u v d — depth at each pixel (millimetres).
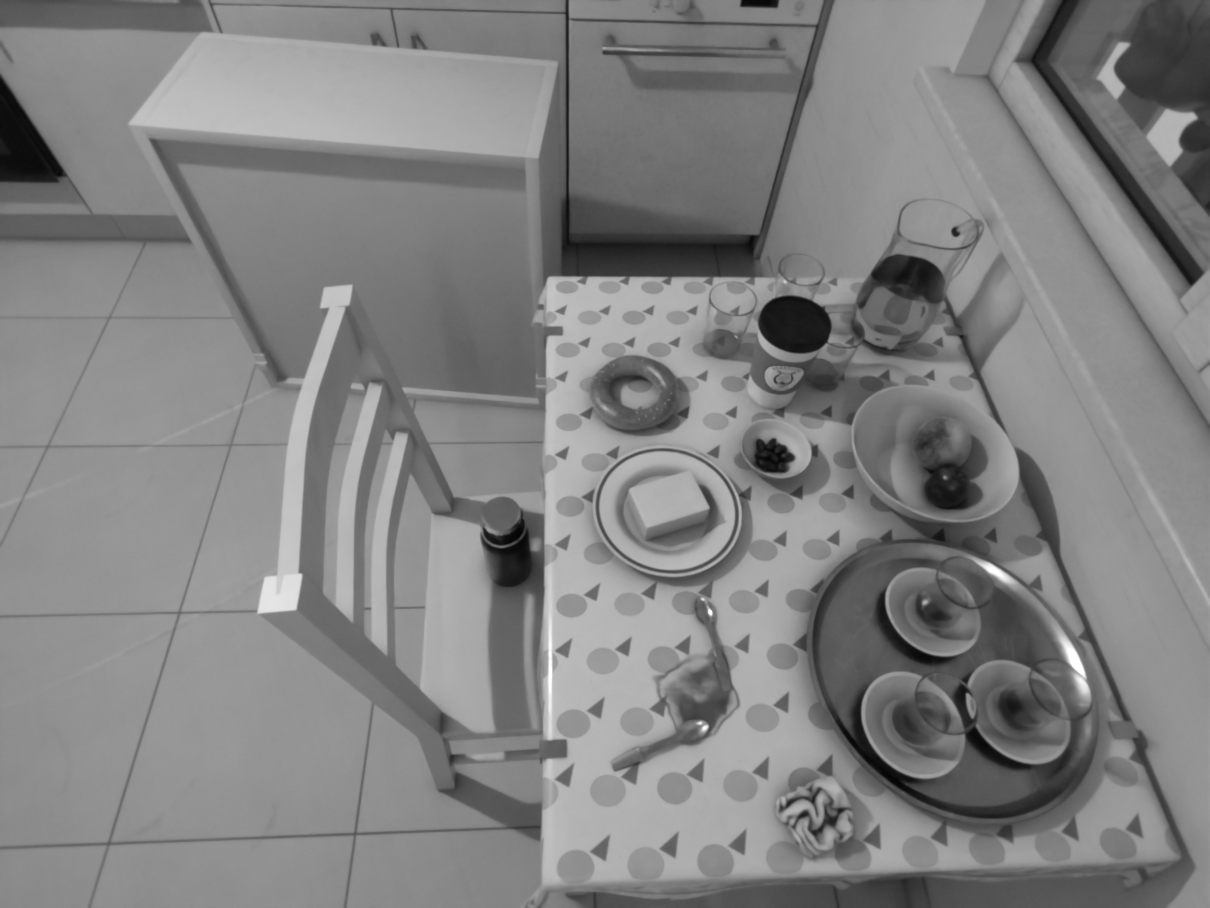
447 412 1920
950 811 717
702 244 2348
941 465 922
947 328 1120
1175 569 694
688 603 847
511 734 1045
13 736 1426
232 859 1324
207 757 1419
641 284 1148
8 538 1663
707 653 814
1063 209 979
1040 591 875
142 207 2063
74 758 1408
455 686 1071
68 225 2180
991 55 1146
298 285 1642
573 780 733
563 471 943
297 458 705
